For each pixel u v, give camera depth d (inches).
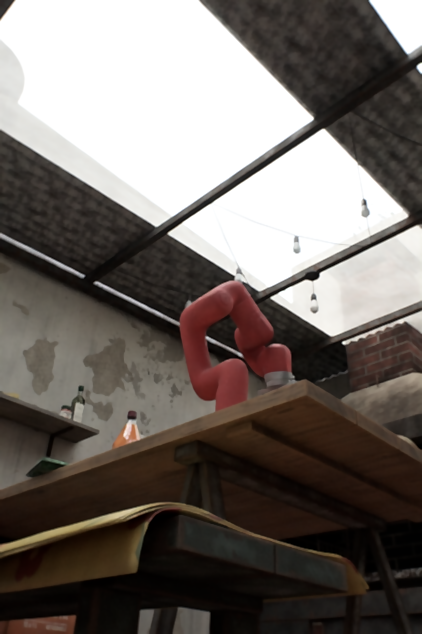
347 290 181.53
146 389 142.80
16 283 125.25
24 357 119.96
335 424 38.54
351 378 165.35
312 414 37.33
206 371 58.57
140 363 144.52
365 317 171.49
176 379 152.30
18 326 121.63
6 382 114.76
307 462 42.95
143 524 18.91
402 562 145.79
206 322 59.90
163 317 157.48
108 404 132.09
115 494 54.54
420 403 134.04
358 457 43.58
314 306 129.43
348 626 53.28
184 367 156.43
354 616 53.77
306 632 126.04
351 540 143.81
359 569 55.39
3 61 228.17
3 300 121.20
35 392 118.88
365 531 56.16
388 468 45.35
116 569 18.43
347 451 42.62
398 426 131.20
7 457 109.18
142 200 189.16
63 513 61.33
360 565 55.60
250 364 63.83
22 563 23.06
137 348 145.66
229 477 45.22
